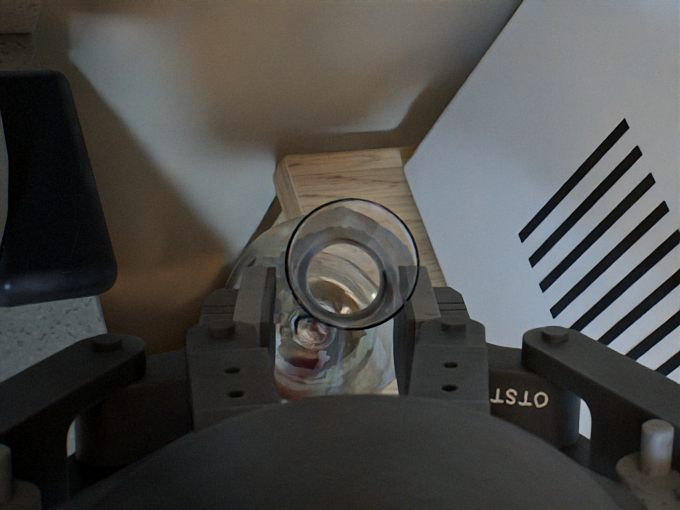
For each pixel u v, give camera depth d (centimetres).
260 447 11.2
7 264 33.4
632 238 58.1
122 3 59.2
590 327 61.4
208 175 77.2
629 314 58.7
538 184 64.1
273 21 65.5
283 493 10.3
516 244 66.1
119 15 59.9
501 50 65.9
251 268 24.4
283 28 66.4
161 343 97.9
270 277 23.9
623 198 58.5
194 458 11.4
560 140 62.2
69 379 18.2
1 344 46.9
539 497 11.2
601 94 59.3
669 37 55.0
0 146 31.6
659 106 55.9
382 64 73.9
